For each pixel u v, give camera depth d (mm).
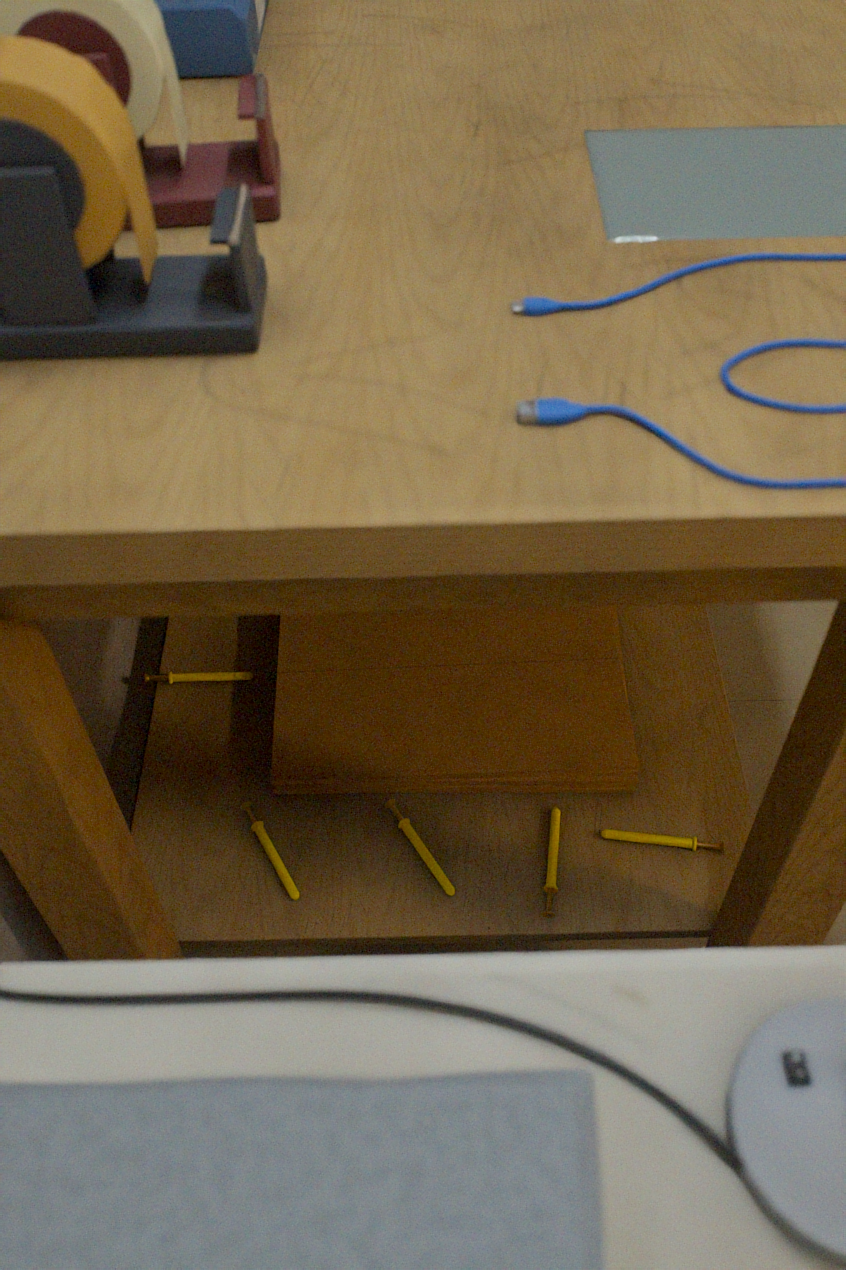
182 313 648
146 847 1223
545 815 1238
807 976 566
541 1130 517
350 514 570
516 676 1310
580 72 886
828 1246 475
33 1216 498
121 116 600
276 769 1234
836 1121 500
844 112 836
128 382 644
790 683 1623
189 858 1213
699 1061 540
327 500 577
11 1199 503
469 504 573
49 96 555
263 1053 547
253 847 1220
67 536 569
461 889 1183
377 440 607
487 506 572
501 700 1288
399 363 650
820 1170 489
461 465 592
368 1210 497
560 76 882
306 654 1337
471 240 732
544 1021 554
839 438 600
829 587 686
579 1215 494
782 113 836
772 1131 502
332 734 1263
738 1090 516
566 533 572
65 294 628
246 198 642
